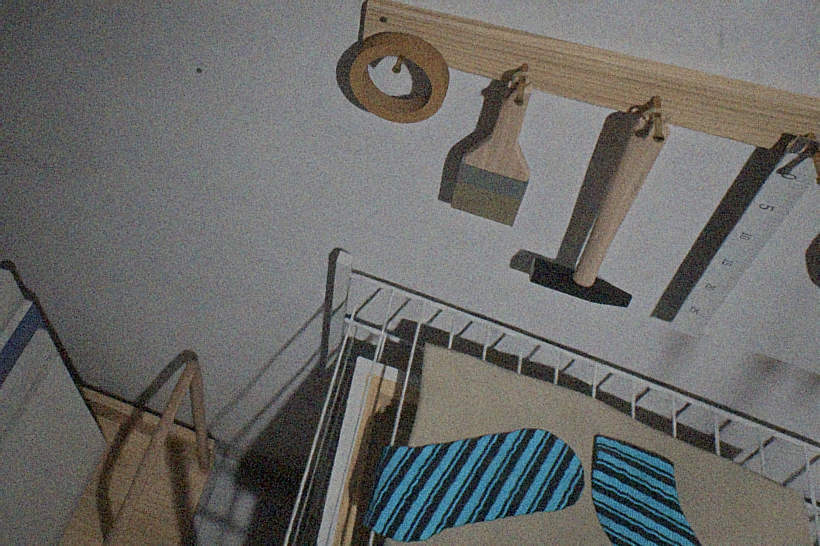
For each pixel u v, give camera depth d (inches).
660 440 39.03
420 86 35.45
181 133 44.41
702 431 44.03
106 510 67.56
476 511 36.65
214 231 49.83
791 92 29.14
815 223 32.66
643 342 41.21
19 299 60.22
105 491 68.50
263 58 38.00
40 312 67.55
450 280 43.99
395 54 31.74
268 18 36.14
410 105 33.52
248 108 40.86
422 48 31.59
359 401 44.09
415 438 38.73
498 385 40.54
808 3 27.02
